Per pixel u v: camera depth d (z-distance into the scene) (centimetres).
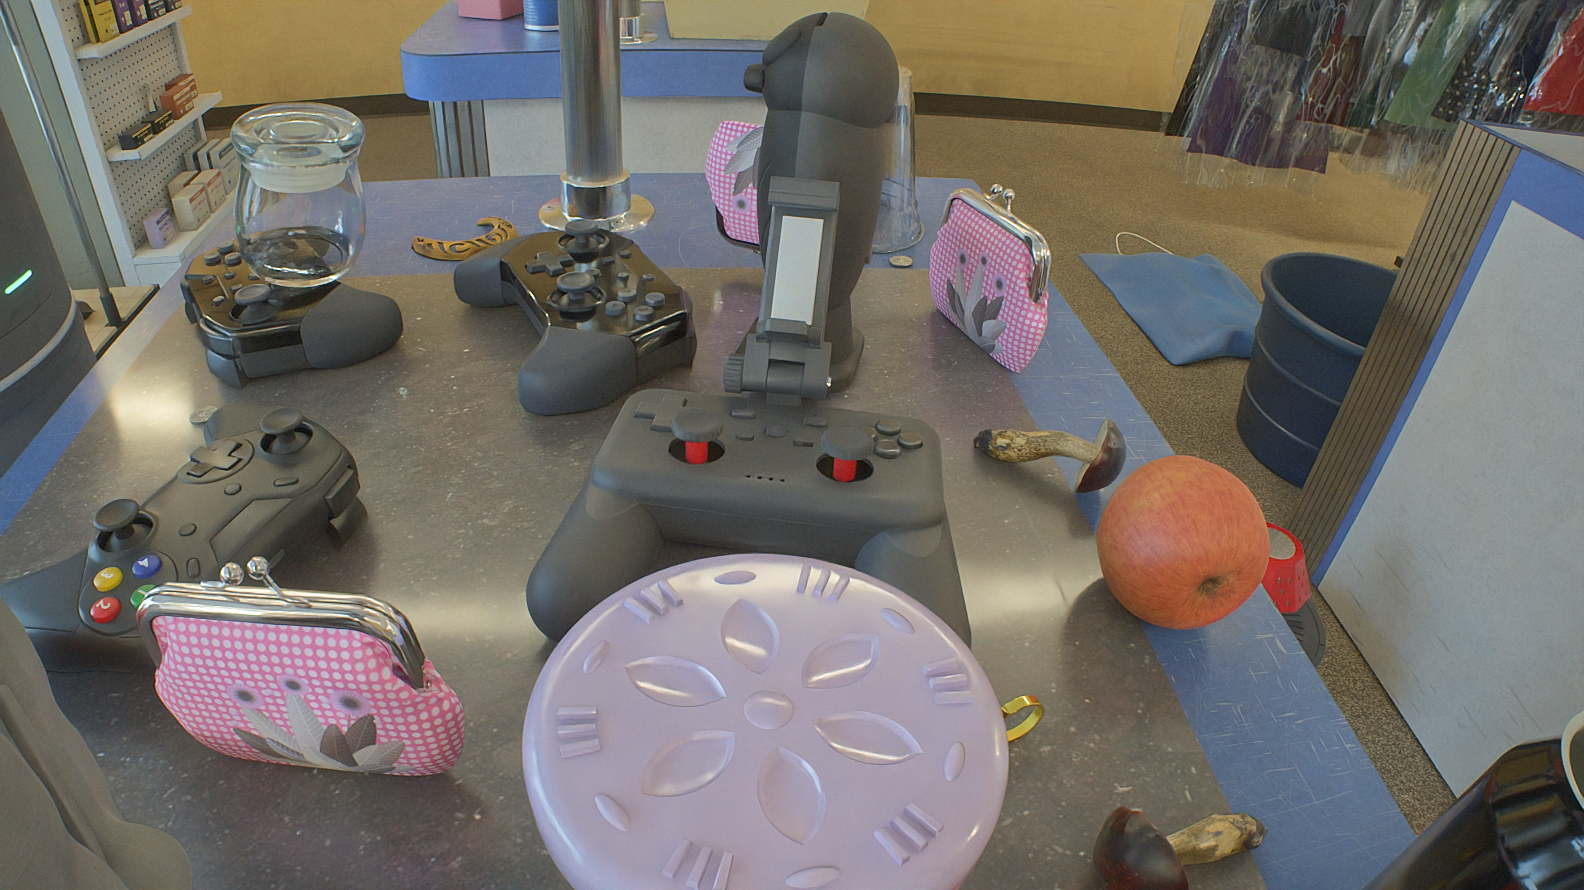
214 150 257.4
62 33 191.1
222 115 360.6
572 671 22.7
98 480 37.6
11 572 32.7
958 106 396.0
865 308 52.9
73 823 10.7
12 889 7.7
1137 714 30.7
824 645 23.9
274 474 33.0
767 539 32.8
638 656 23.2
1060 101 397.9
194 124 264.0
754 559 26.3
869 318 52.0
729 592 25.2
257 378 44.7
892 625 24.5
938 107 395.7
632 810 19.7
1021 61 385.1
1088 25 376.3
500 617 33.0
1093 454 39.6
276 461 33.6
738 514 32.4
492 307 51.2
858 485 32.6
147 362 45.6
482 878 24.9
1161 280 262.6
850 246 41.3
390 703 24.0
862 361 48.2
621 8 102.3
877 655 23.7
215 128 363.3
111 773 26.1
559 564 30.4
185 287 46.3
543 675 22.8
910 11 368.2
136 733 27.5
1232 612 32.5
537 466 40.1
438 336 48.5
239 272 46.8
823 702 22.4
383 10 344.6
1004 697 31.2
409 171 319.2
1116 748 29.6
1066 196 327.0
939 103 394.6
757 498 32.2
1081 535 38.1
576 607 29.9
